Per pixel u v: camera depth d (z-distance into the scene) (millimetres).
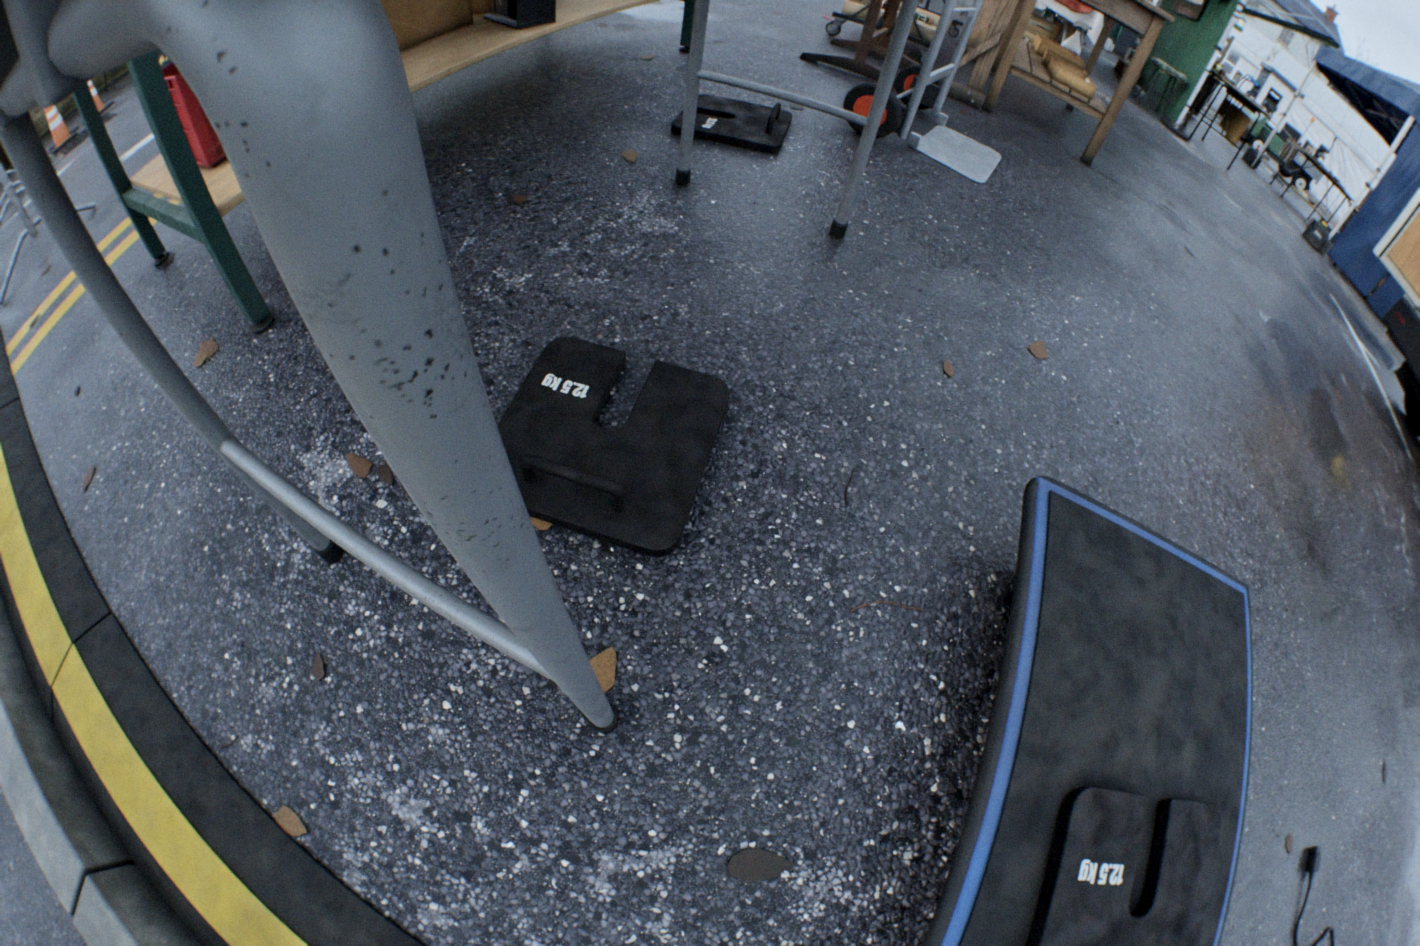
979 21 2259
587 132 1185
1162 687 504
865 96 1249
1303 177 5227
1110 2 1132
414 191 58
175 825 354
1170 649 530
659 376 775
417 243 63
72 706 367
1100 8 1174
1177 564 596
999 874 396
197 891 322
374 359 70
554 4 991
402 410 81
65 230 155
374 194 51
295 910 361
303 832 432
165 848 333
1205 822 395
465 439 97
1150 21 1096
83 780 345
